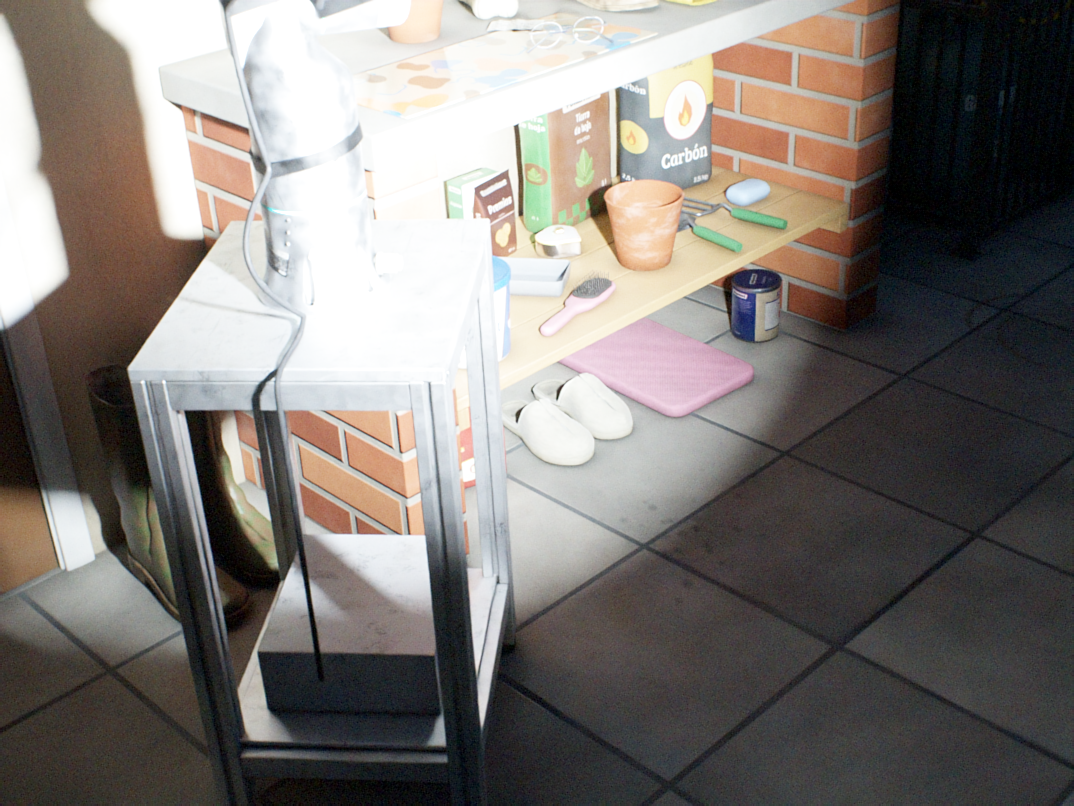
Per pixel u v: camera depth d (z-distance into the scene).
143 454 2.286
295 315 1.673
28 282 2.254
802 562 2.398
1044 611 2.258
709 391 2.861
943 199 3.576
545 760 2.022
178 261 2.438
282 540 2.149
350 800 1.971
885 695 2.106
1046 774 1.954
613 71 2.238
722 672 2.168
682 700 2.118
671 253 2.730
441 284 1.730
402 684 1.869
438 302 1.686
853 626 2.247
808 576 2.364
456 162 2.821
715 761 2.005
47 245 2.256
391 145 1.967
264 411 2.046
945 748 2.006
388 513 2.360
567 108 2.793
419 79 2.150
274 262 1.678
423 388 1.556
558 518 2.545
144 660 2.254
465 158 2.834
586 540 2.482
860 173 2.945
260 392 1.578
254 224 1.924
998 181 3.410
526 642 2.249
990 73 3.199
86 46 2.194
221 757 1.859
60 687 2.206
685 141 3.015
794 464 2.663
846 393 2.886
